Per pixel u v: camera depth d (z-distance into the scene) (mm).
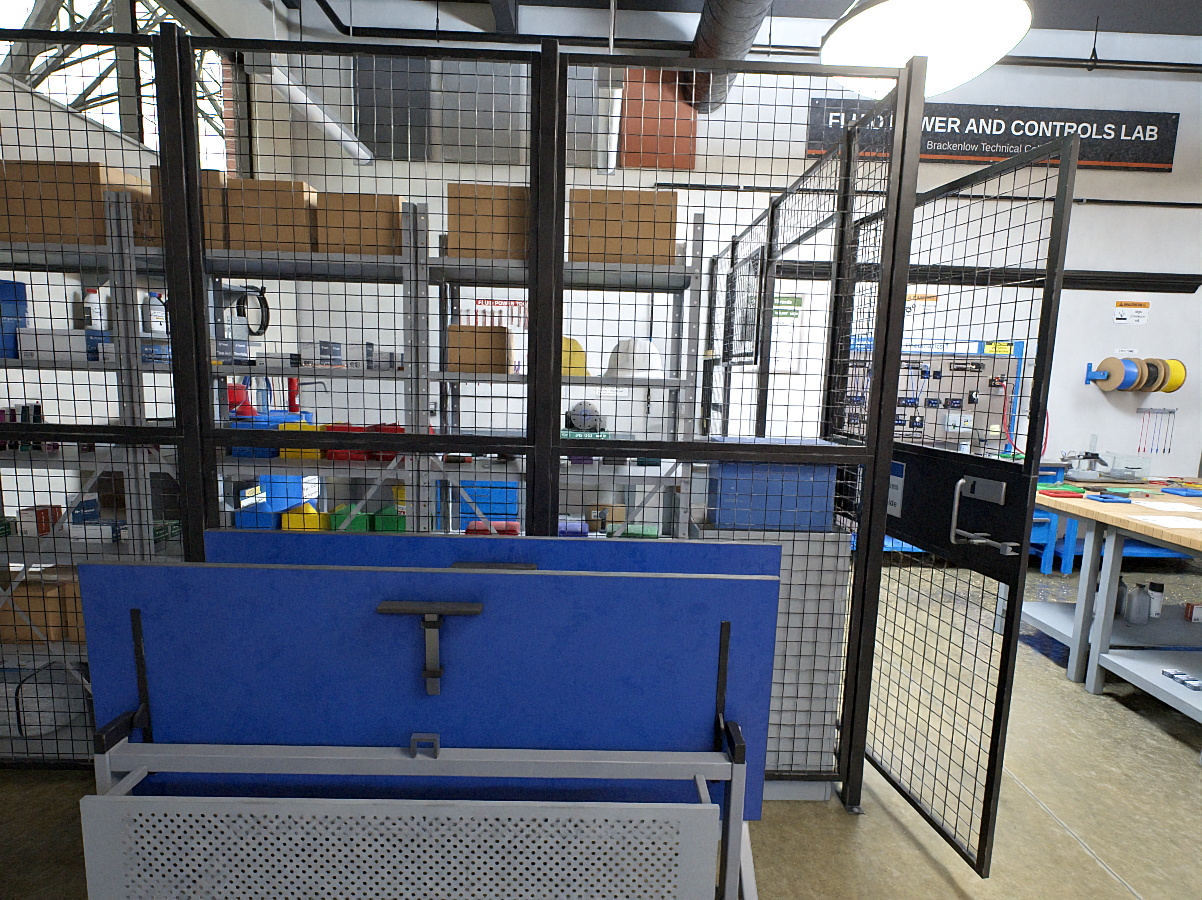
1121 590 3464
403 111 4760
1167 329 5154
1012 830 2061
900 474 2089
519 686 1369
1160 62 4663
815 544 2054
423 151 4802
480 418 5132
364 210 1952
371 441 1958
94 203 1919
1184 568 5152
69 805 2042
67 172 1908
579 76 4754
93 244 1936
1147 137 4923
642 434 5178
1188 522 2766
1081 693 2997
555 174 1852
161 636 1333
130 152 3167
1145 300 5118
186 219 1846
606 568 1621
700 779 1285
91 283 2894
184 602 1322
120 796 1148
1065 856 1954
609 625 1349
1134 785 2314
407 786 1405
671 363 2415
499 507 4514
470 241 1964
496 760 1289
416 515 2018
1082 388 5204
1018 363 5005
